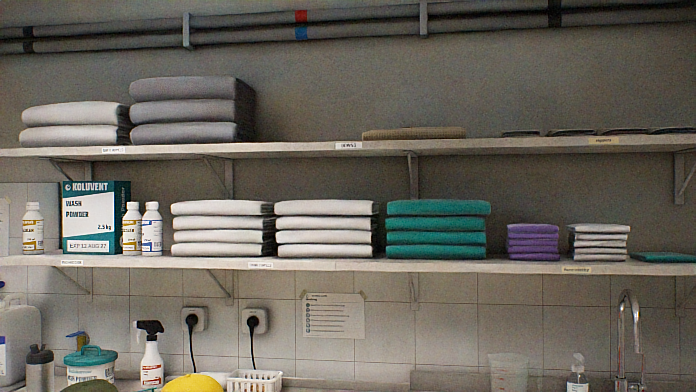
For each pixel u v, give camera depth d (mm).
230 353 2175
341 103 2117
